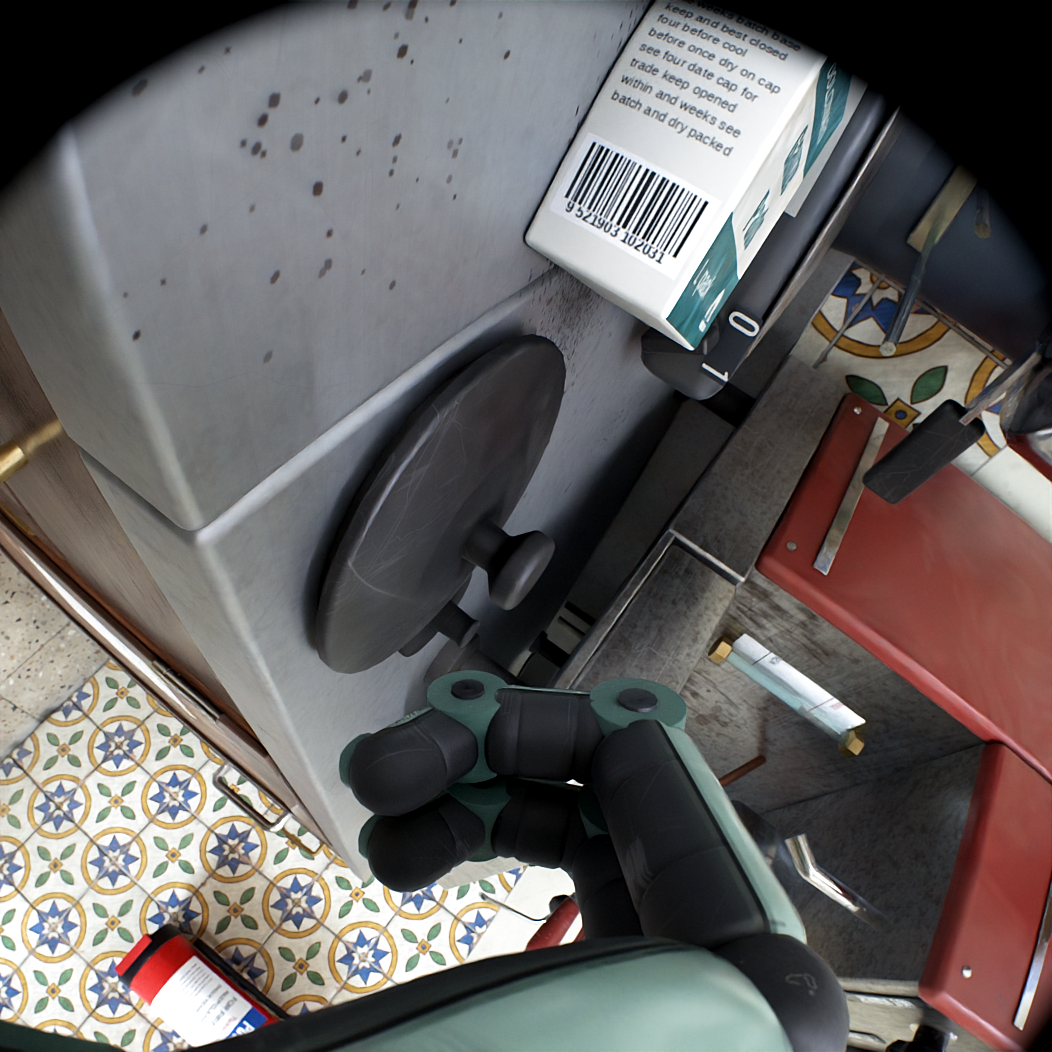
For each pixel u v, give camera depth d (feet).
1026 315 0.857
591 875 0.255
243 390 0.296
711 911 0.167
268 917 4.299
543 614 2.911
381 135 0.255
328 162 0.242
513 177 0.368
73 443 0.467
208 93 0.174
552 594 2.634
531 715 0.265
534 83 0.314
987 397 0.842
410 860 0.254
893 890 1.291
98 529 0.679
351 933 4.359
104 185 0.169
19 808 4.249
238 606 0.429
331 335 0.326
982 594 1.421
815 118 0.399
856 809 1.651
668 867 0.189
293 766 0.958
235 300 0.253
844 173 0.577
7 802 4.247
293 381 0.325
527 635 2.877
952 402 0.908
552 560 1.857
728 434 2.195
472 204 0.352
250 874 4.402
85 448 0.339
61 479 0.610
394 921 4.450
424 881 0.259
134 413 0.253
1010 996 0.978
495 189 0.361
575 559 2.523
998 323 0.923
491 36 0.259
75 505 0.665
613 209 0.396
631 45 0.348
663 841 0.195
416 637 0.876
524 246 0.444
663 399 1.717
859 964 1.230
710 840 0.189
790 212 0.632
